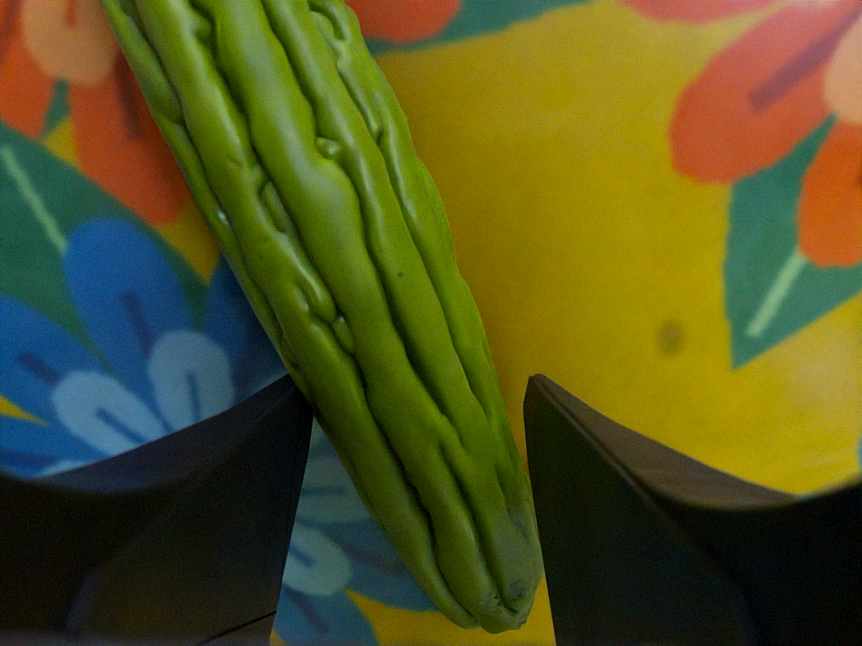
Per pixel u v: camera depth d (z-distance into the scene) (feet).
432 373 0.388
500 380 0.520
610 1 0.420
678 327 0.502
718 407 0.528
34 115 0.449
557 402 0.396
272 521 0.383
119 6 0.343
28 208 0.473
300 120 0.332
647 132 0.450
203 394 0.527
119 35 0.347
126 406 0.532
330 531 0.575
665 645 0.234
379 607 0.607
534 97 0.442
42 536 0.165
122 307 0.500
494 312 0.499
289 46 0.331
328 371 0.382
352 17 0.353
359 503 0.564
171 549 0.238
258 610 0.365
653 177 0.461
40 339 0.511
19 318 0.504
